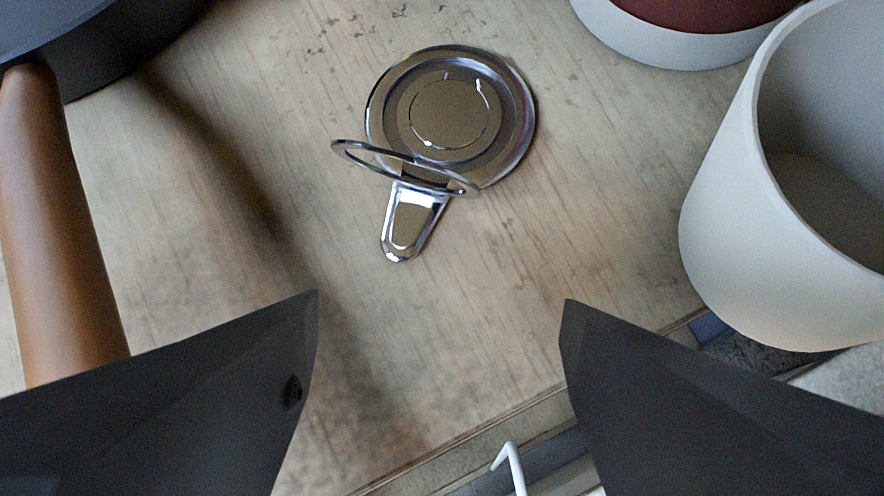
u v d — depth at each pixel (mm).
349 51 234
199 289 205
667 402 86
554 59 230
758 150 137
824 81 179
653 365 90
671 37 209
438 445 187
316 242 209
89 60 210
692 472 81
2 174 161
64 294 144
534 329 198
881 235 200
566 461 1076
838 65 173
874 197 203
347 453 187
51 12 238
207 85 231
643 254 205
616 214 209
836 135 197
